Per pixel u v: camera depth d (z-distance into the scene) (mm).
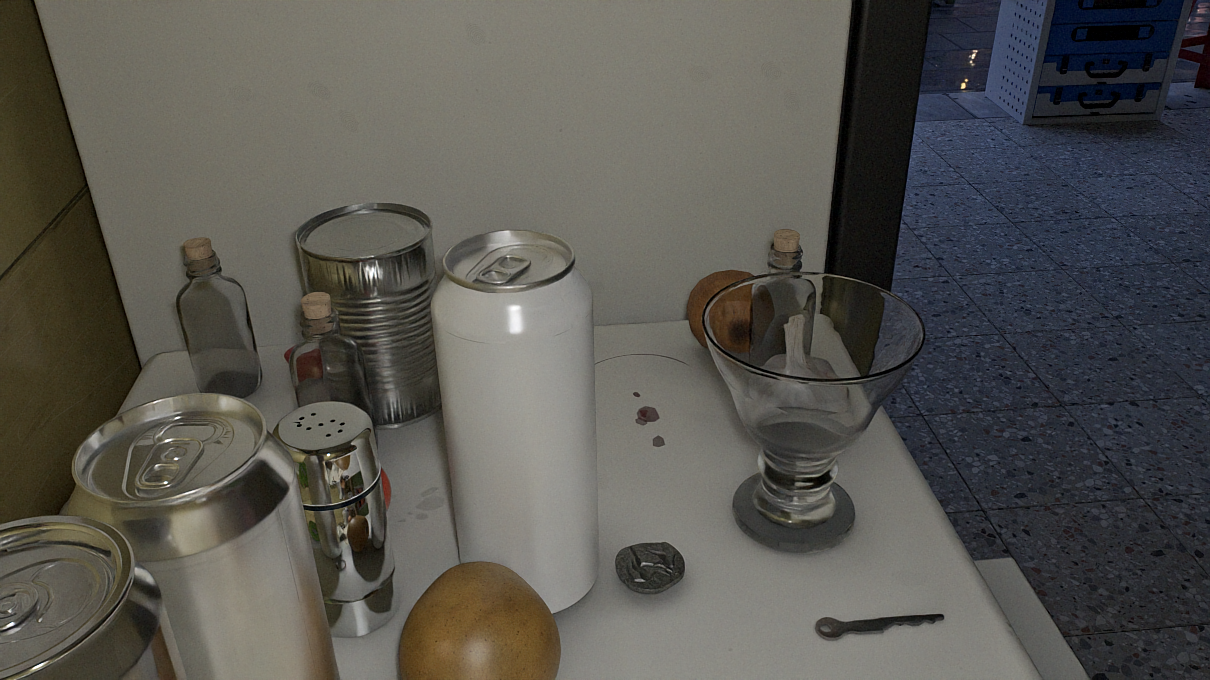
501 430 408
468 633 385
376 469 435
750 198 731
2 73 639
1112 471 1914
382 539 449
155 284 720
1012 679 434
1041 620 491
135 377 821
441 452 580
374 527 441
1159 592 1642
